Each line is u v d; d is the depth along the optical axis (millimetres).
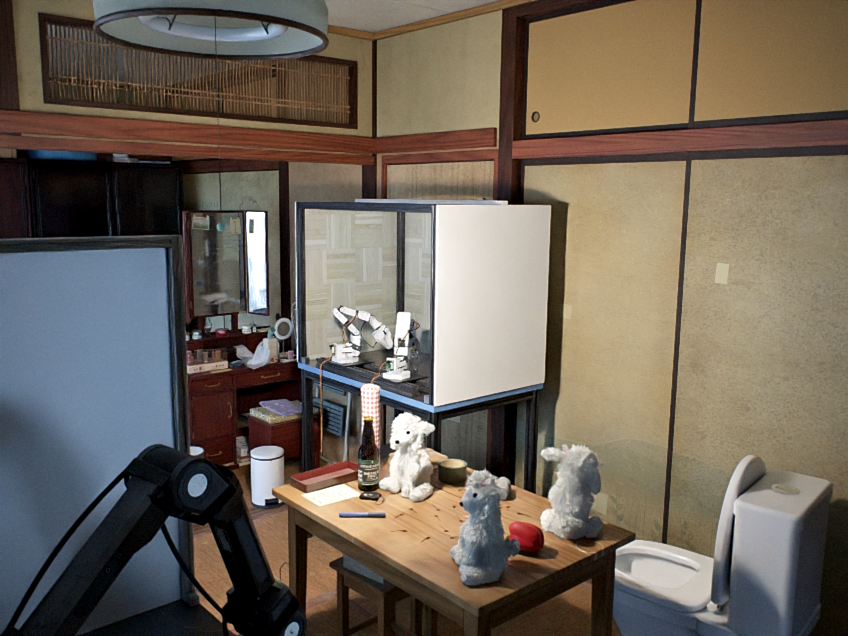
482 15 3365
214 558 3370
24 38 2907
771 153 2476
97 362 1244
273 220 4923
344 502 2235
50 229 5039
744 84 2523
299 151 3749
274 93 4836
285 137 3656
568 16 3074
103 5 1403
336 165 4315
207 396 4282
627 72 2893
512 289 2943
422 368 3370
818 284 2404
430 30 3627
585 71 3036
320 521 2135
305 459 3519
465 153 3508
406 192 3878
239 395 4849
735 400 2650
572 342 3212
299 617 1023
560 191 3186
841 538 2423
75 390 1226
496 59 3327
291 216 4731
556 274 3243
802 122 2374
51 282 1182
